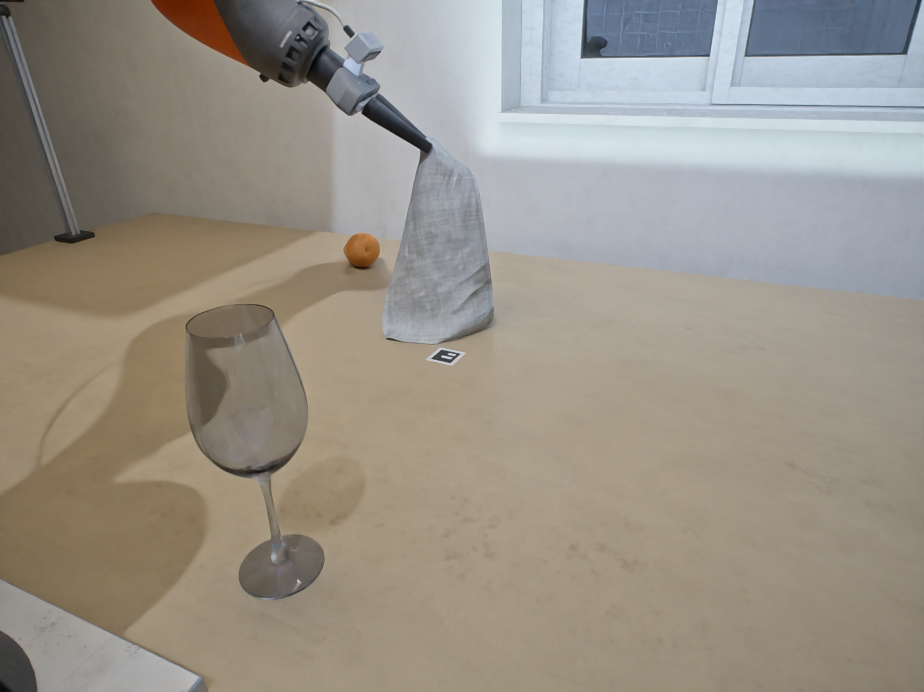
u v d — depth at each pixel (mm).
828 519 543
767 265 1129
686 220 1151
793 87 1129
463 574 495
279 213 1528
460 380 782
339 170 1406
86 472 625
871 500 565
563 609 462
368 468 622
